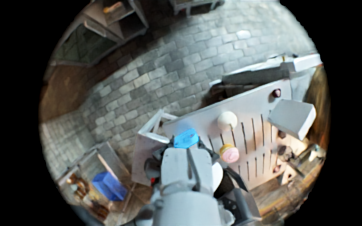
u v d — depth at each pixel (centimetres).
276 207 222.0
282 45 94.3
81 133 110.5
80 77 103.1
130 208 132.2
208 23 91.6
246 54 100.8
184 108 117.6
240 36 94.9
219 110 31.3
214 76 108.5
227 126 28.4
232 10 85.4
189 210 8.3
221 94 113.7
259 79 48.3
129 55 100.1
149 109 117.4
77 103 112.9
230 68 105.6
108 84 108.2
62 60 45.7
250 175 39.9
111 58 99.6
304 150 38.2
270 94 29.9
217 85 110.4
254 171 39.3
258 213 20.8
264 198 183.5
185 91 112.5
